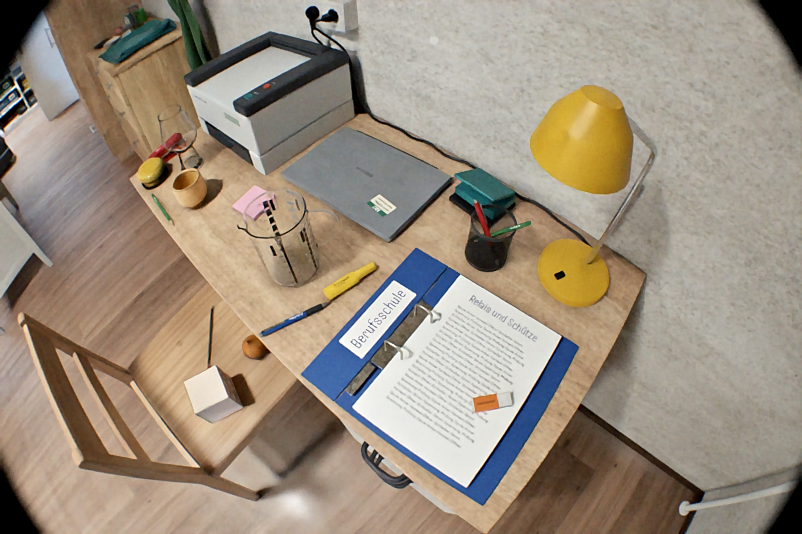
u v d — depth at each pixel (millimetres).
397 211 788
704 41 363
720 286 597
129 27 1407
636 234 695
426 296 701
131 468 516
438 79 788
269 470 1179
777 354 543
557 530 1047
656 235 658
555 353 636
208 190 866
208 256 758
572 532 1037
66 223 1844
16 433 1101
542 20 535
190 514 1060
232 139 886
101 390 675
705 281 622
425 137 950
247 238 781
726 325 630
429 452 540
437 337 644
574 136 359
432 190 820
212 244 775
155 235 1754
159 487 1101
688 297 678
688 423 892
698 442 899
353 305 695
